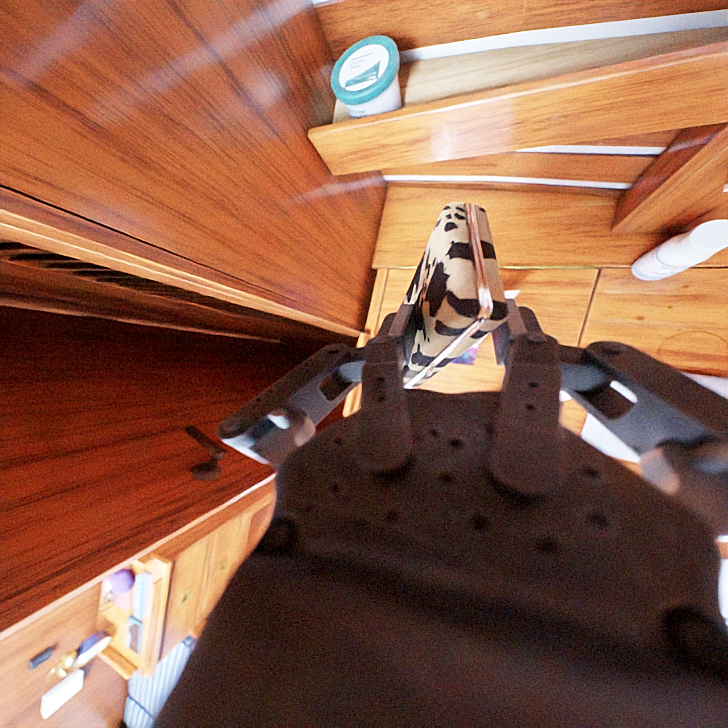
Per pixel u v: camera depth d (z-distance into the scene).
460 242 0.108
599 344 0.076
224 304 0.378
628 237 0.385
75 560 0.230
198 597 0.996
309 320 0.429
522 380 0.064
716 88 0.192
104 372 0.512
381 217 0.518
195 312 0.524
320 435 0.069
